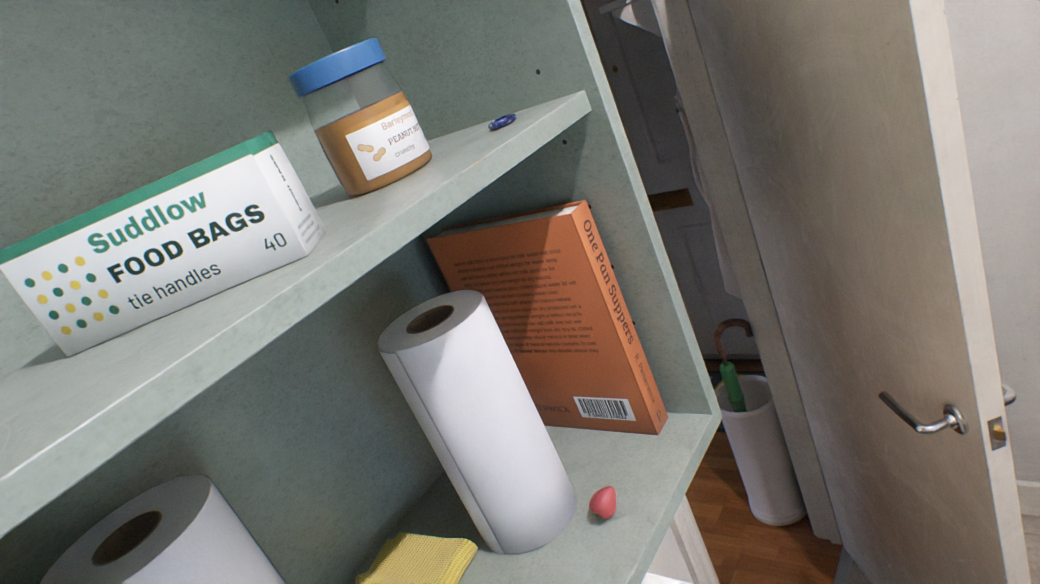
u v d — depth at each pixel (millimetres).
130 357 321
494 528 577
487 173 439
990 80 1465
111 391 278
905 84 843
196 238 363
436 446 555
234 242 366
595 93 536
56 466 244
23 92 470
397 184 481
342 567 639
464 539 603
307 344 628
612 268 621
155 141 536
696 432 635
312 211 405
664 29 1563
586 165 577
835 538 2097
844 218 1159
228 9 592
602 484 622
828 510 2052
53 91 484
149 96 535
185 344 300
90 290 370
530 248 615
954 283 916
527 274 635
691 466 607
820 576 2030
